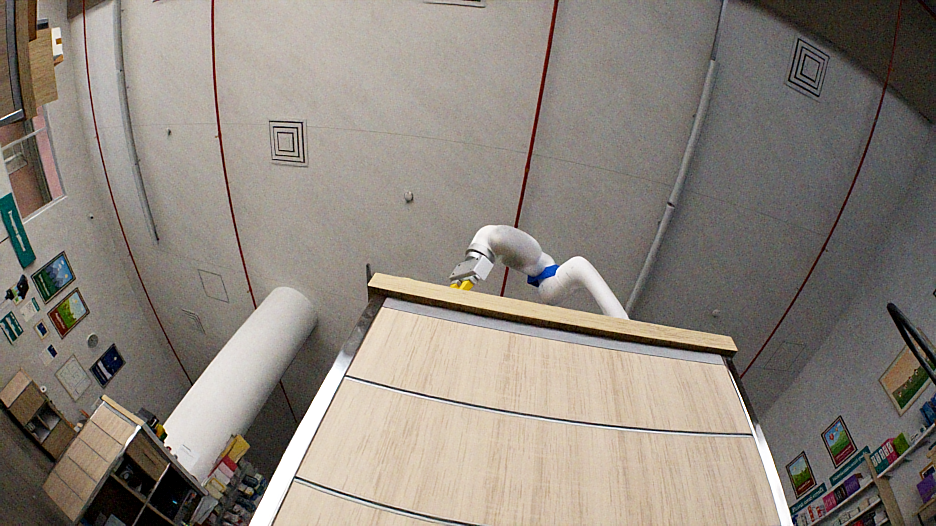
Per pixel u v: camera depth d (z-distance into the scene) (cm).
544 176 375.4
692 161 335.6
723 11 239.8
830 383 385.7
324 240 464.1
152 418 177.5
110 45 328.5
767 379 480.9
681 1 252.4
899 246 284.5
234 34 324.0
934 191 217.0
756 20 240.1
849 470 290.6
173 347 716.5
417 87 343.5
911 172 252.6
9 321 302.3
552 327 59.7
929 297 223.4
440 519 32.8
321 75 346.4
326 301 524.0
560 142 353.0
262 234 475.9
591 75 311.2
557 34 295.5
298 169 412.7
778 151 304.8
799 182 315.1
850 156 278.3
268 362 426.8
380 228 441.1
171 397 779.7
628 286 430.6
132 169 426.0
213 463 307.6
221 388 358.6
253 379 397.0
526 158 368.1
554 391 48.6
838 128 267.8
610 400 47.9
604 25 282.5
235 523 329.5
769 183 326.1
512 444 41.1
